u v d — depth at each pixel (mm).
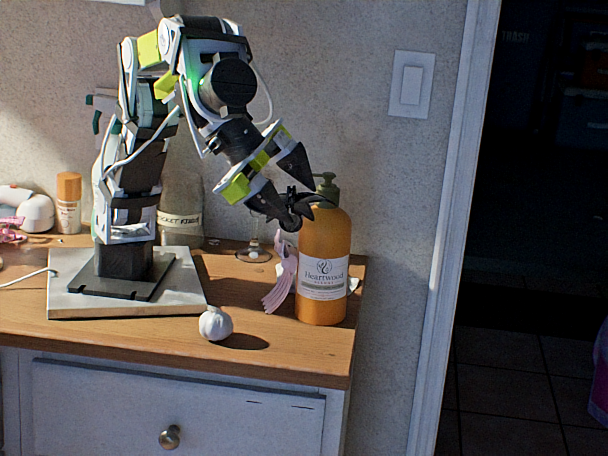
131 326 1361
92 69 1642
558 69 6631
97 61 1637
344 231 1373
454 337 3438
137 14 1601
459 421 2894
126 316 1390
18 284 1462
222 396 1333
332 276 1389
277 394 1327
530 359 3320
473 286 3882
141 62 1213
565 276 4070
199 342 1333
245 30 1590
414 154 1631
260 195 1095
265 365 1292
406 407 1801
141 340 1324
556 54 6437
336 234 1367
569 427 2912
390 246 1693
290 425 1336
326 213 1371
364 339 1762
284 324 1409
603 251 4421
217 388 1333
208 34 1072
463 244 1677
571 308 3756
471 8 1521
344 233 1375
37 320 1354
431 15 1548
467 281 3939
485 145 6106
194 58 1073
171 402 1345
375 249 1698
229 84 1039
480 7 1525
